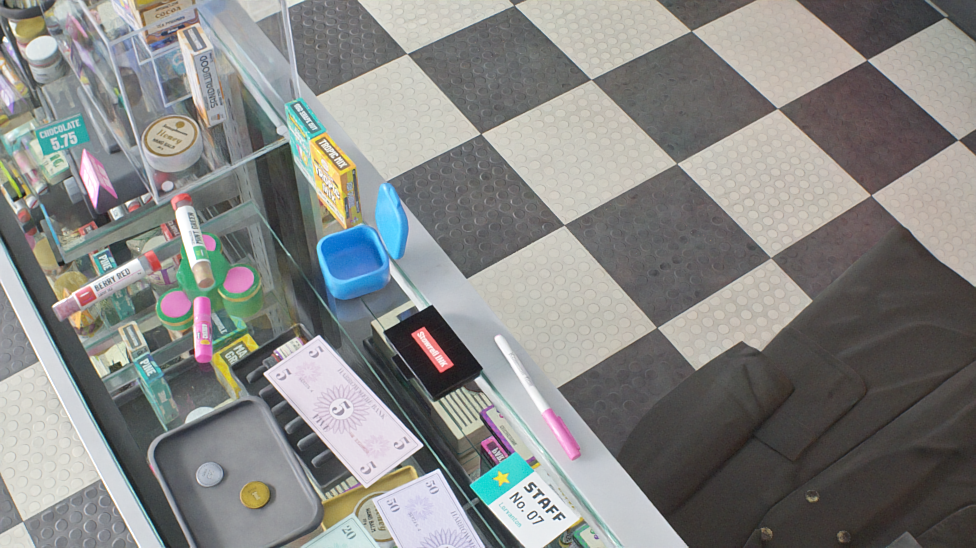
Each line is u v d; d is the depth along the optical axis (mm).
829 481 2059
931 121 2597
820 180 2489
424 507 1029
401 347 1107
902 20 2791
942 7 2811
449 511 1027
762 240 2395
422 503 1031
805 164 2514
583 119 2580
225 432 1066
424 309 1132
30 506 2037
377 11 2776
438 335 1115
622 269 2350
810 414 2144
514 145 2534
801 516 2019
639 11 2785
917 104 2626
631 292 2318
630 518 1026
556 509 1029
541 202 2445
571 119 2580
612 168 2500
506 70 2664
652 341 2253
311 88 2629
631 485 1045
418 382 1095
